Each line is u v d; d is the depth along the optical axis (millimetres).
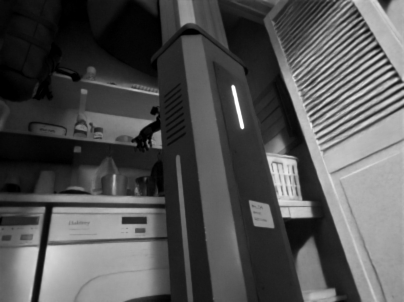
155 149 1638
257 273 285
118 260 883
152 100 1869
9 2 2042
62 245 837
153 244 955
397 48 990
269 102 1862
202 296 270
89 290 780
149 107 1932
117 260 881
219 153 336
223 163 330
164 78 437
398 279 886
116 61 2214
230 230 292
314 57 1319
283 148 1752
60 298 772
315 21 1459
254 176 366
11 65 611
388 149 974
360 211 1020
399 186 922
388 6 1333
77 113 1842
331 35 1255
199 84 388
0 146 1404
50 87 1006
